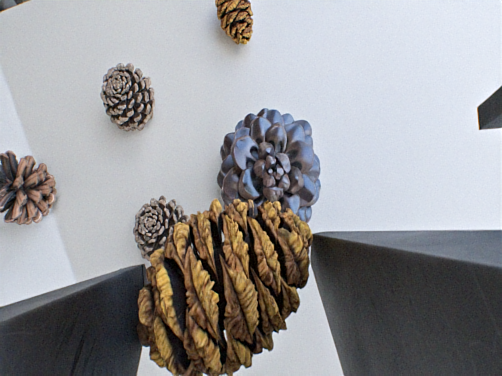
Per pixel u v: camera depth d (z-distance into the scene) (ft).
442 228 1.029
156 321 0.230
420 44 1.136
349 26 1.124
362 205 1.020
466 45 1.152
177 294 0.240
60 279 0.911
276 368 0.919
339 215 1.008
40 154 0.965
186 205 0.975
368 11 1.141
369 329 0.172
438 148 1.075
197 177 0.992
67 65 1.017
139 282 0.280
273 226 0.259
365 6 1.143
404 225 1.020
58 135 0.978
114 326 0.221
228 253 0.234
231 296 0.225
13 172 0.830
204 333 0.225
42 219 0.934
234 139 0.867
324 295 0.275
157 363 0.255
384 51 1.119
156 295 0.234
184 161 0.997
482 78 1.134
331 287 0.248
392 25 1.139
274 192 0.816
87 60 1.026
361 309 0.183
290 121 0.913
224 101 1.040
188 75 1.045
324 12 1.125
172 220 0.835
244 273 0.231
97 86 1.014
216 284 0.255
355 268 0.186
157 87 1.029
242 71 1.062
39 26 1.031
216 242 0.280
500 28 1.177
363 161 1.045
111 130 0.994
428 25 1.152
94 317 0.195
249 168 0.840
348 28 1.122
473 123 1.101
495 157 1.087
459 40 1.153
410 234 0.169
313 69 1.085
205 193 0.986
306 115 1.055
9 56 1.007
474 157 1.080
